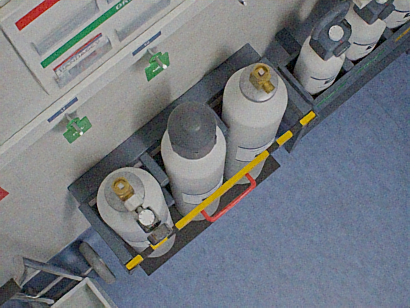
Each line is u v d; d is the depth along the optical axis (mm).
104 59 1222
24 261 1420
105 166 1705
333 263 2319
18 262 1362
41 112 1217
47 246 2061
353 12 1733
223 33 1572
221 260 2323
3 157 1218
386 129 2403
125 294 2303
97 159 1692
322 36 1612
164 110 1730
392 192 2362
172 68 1524
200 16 1379
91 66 1207
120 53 1233
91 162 1677
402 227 2340
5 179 1360
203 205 1696
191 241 2335
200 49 1552
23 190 1491
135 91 1478
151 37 1247
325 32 1614
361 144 2393
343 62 1862
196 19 1378
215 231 2340
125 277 2313
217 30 1525
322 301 2296
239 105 1610
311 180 2371
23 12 867
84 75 1217
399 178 2371
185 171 1601
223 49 1674
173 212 2347
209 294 2302
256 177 2356
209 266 2319
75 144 1486
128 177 1512
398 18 1848
